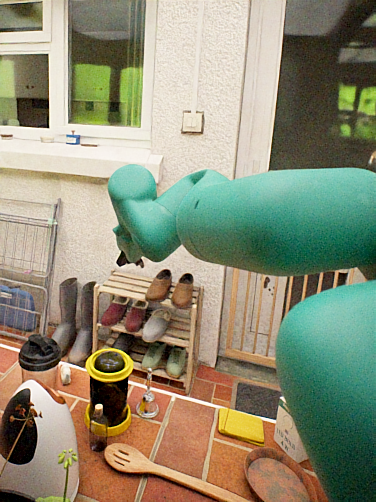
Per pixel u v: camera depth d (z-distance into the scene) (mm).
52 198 2204
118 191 551
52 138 2203
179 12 1778
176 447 823
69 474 675
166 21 1806
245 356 2011
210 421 898
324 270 286
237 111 1769
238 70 1736
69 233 2210
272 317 1928
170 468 773
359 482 163
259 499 712
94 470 762
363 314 188
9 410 662
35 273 2300
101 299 2215
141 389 999
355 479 164
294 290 2994
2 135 2296
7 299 2218
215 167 1850
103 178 2069
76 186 2136
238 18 1695
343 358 172
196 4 1747
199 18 1735
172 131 1891
